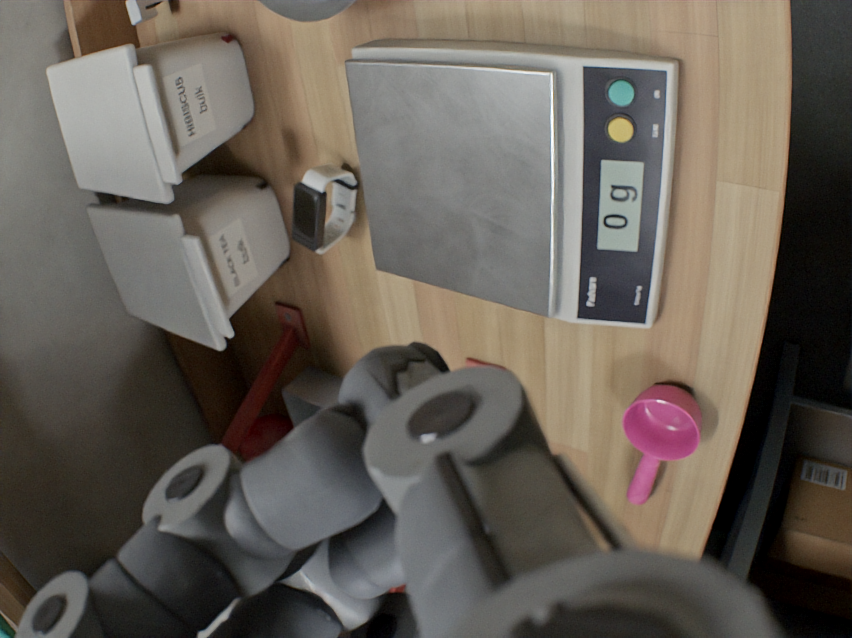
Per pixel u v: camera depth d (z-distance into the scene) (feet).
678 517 1.691
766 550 3.520
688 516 1.665
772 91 0.986
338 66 1.572
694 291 1.314
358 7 1.434
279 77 1.715
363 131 1.439
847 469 3.475
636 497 1.644
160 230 1.660
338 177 1.653
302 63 1.637
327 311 2.167
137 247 1.811
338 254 1.971
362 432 0.242
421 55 1.278
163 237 1.670
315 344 2.323
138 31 1.992
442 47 1.254
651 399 1.402
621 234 1.257
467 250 1.446
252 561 0.236
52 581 0.219
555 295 1.409
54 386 2.088
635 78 1.070
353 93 1.394
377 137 1.424
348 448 0.232
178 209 1.730
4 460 1.915
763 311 1.230
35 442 2.035
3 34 1.593
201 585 0.218
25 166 1.825
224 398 2.765
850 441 3.412
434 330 1.893
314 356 2.372
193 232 1.698
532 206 1.279
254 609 0.257
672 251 1.300
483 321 1.753
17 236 1.857
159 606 0.207
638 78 1.068
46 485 2.092
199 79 1.598
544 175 1.223
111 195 2.162
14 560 1.957
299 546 0.237
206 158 2.129
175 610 0.209
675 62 1.050
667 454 1.482
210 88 1.646
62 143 1.932
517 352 1.738
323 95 1.656
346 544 0.270
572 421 1.750
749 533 2.851
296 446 0.232
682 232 1.262
